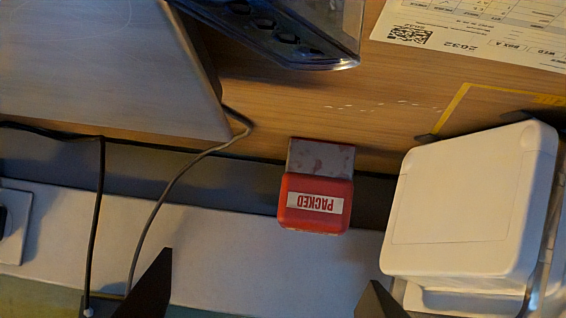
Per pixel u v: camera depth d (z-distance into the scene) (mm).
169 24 305
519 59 411
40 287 871
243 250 823
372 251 817
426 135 617
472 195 536
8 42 357
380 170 809
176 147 897
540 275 473
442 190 576
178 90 406
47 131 907
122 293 819
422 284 621
